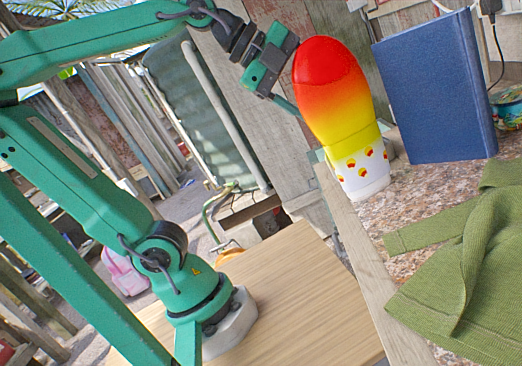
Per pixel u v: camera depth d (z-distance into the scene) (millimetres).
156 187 5407
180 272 657
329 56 573
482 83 562
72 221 4183
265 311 755
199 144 2424
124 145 5186
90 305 424
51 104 4825
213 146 2302
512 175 519
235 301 730
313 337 634
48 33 487
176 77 2080
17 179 4177
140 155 5195
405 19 1410
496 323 338
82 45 501
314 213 2355
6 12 1577
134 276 2877
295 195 2281
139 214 636
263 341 678
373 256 517
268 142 2116
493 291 370
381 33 1762
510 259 394
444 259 424
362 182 656
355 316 636
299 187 2263
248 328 721
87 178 577
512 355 305
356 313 641
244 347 686
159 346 493
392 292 439
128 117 5104
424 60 577
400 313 393
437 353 340
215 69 1911
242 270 947
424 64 581
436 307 378
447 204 547
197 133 2326
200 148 2430
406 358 353
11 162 527
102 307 430
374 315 419
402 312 392
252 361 645
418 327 372
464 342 334
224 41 545
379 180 669
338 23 1915
